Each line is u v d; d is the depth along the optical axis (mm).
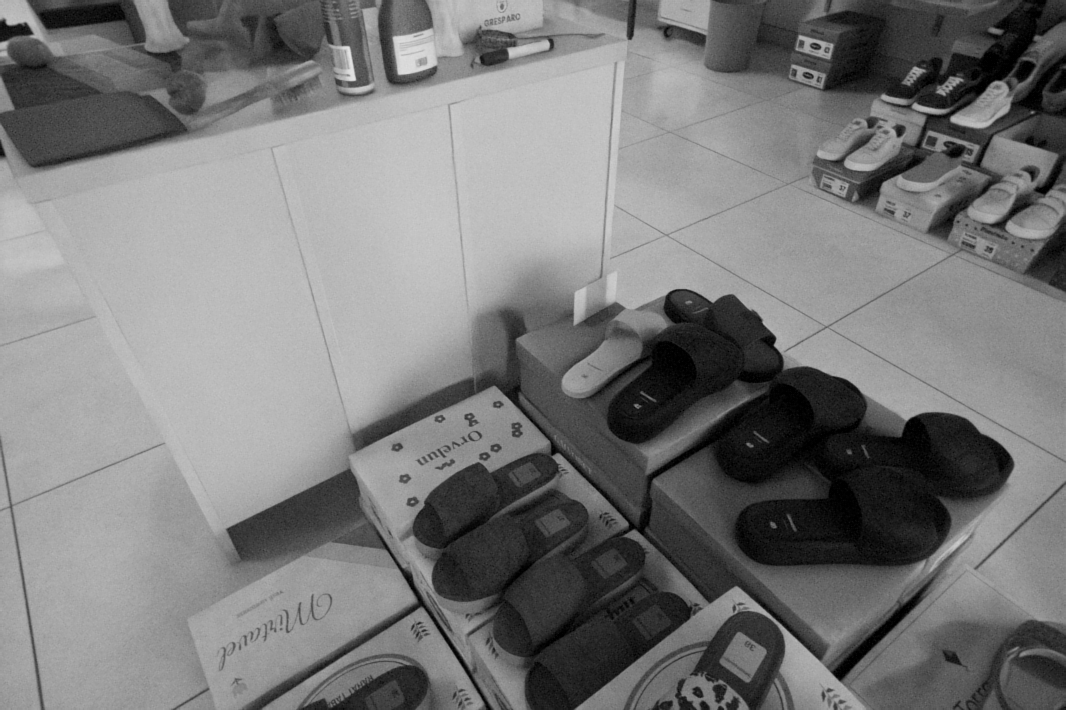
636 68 3399
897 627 921
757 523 854
